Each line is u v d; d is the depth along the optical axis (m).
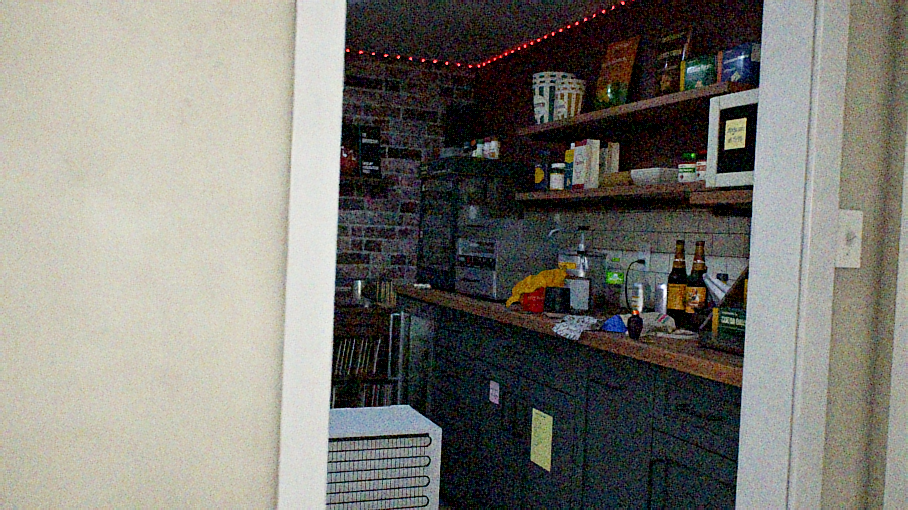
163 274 1.105
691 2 2.891
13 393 1.043
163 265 1.104
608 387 2.259
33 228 1.043
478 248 3.542
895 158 1.592
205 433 1.135
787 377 1.547
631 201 3.041
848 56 1.554
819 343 1.535
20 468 1.050
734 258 2.630
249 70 1.135
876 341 1.616
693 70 2.665
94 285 1.073
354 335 4.016
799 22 1.546
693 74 2.664
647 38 3.132
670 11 3.003
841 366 1.583
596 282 3.073
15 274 1.037
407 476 2.766
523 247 3.191
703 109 2.684
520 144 4.125
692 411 1.859
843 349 1.583
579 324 2.439
